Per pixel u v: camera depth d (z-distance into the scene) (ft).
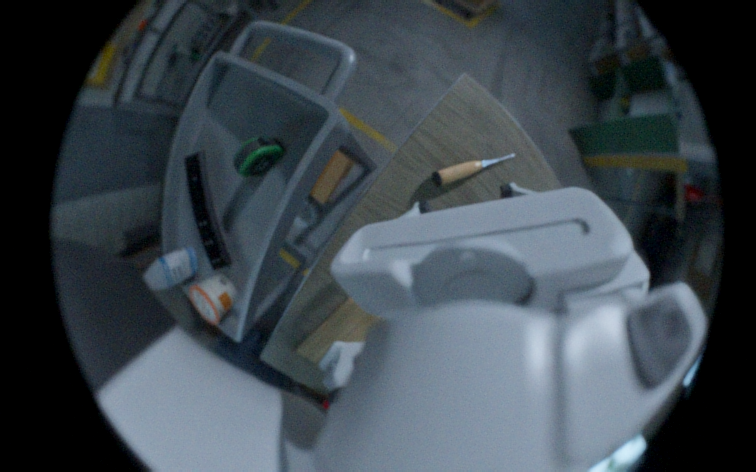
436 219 0.393
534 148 0.752
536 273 0.177
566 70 2.136
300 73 2.705
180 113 2.207
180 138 0.660
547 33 1.788
